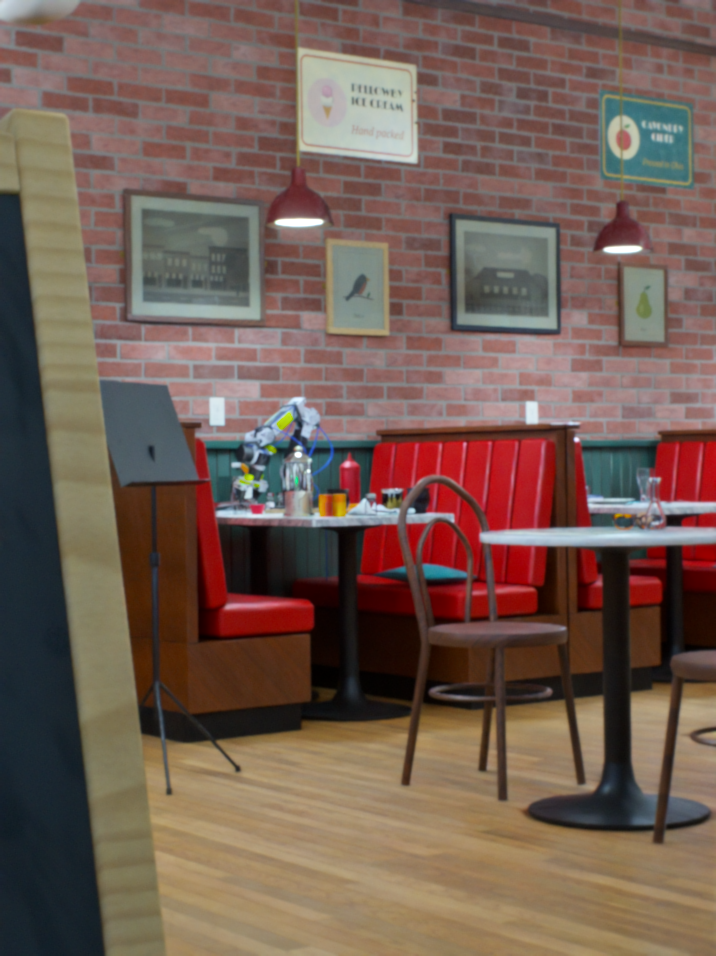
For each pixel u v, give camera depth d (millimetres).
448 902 3958
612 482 9090
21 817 928
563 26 8886
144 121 7544
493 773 5608
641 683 7596
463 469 7659
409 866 4316
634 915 3822
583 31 8966
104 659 970
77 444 988
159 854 4489
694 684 7795
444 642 5260
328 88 8085
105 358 7436
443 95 8474
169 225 7593
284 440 7908
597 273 9051
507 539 4731
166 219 7584
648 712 6935
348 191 8154
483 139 8617
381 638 7457
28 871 924
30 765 936
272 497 7895
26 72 7227
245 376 7831
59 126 1023
